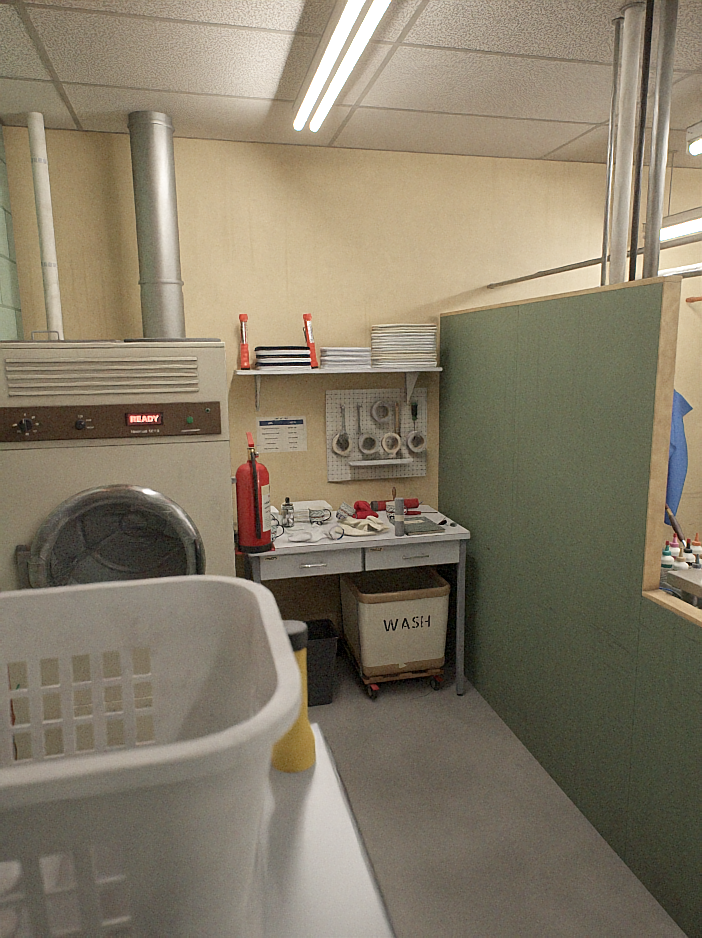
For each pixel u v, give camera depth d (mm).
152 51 2387
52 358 2460
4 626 763
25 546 2545
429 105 2933
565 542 2628
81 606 782
